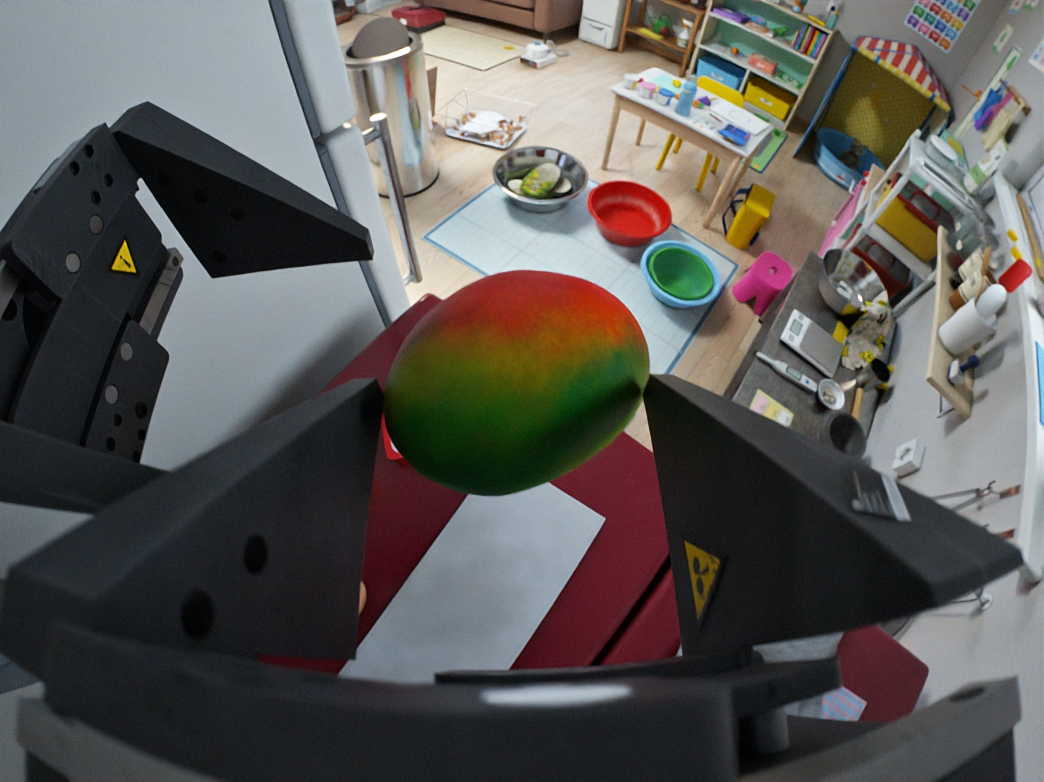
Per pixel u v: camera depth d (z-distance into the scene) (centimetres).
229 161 10.8
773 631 5.4
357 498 9.8
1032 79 68.1
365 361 53.1
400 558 43.9
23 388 6.4
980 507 52.1
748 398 112.7
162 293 12.6
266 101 30.1
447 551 44.3
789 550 5.2
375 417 11.5
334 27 29.9
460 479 10.1
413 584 42.6
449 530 45.2
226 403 49.4
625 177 215.7
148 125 8.7
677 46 261.9
